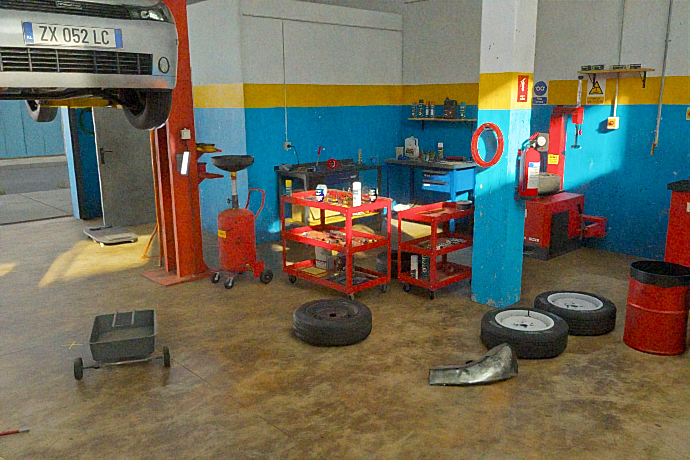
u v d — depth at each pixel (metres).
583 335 4.266
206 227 7.725
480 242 4.863
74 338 4.304
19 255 6.644
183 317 4.695
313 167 7.321
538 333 3.868
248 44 6.572
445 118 7.692
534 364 3.811
